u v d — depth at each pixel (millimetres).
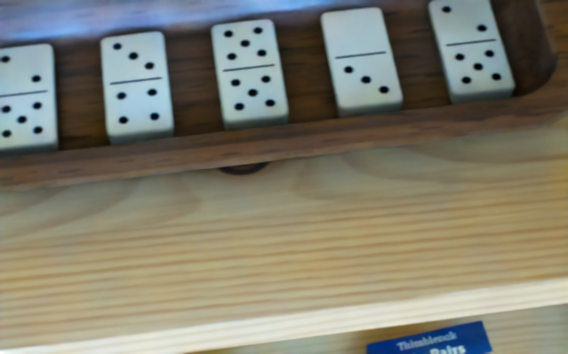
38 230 455
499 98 475
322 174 468
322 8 501
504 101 450
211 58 492
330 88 483
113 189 465
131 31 496
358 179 466
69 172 435
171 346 441
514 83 474
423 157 471
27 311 437
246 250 449
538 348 748
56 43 494
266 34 488
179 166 438
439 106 452
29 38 493
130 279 443
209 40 497
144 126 463
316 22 500
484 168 468
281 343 752
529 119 446
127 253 449
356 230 454
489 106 449
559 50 463
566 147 473
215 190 464
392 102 469
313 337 754
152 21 496
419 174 467
